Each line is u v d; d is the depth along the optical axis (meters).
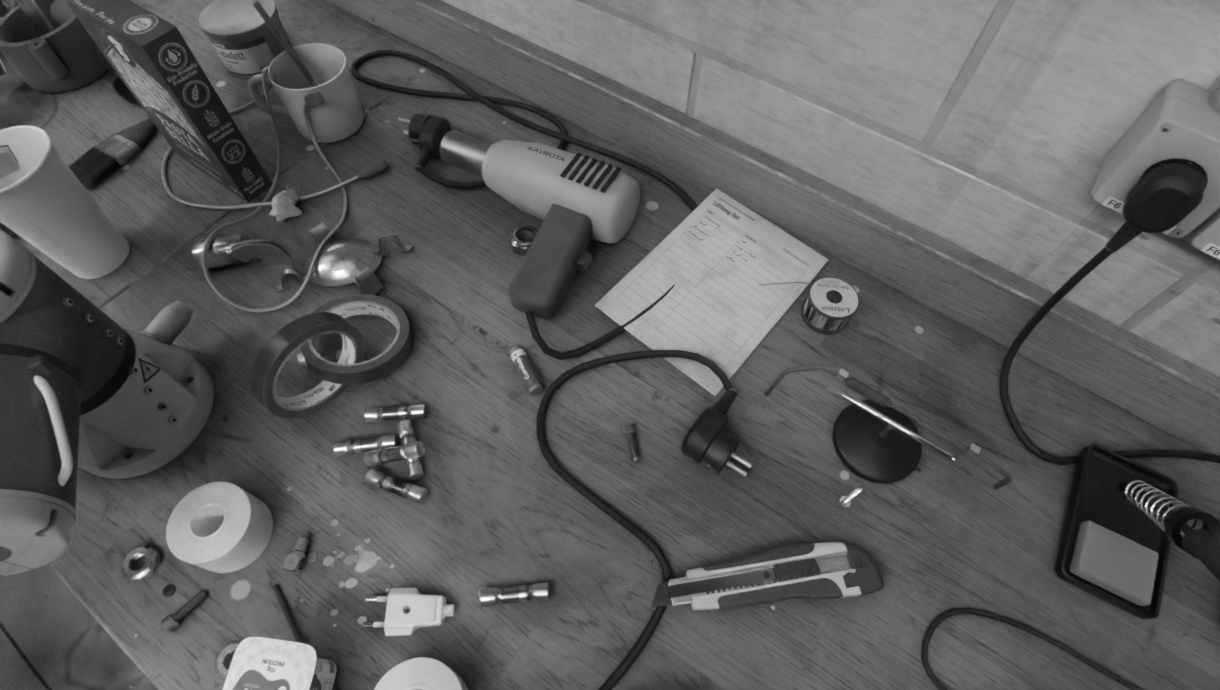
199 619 0.458
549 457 0.525
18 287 0.374
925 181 0.589
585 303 0.615
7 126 0.724
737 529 0.506
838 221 0.615
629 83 0.722
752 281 0.628
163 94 0.566
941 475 0.534
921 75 0.521
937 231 0.621
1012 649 0.464
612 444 0.540
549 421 0.550
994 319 0.587
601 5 0.667
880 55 0.529
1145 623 0.476
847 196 0.604
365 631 0.458
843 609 0.477
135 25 0.519
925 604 0.480
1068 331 0.548
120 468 0.494
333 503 0.506
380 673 0.444
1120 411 0.571
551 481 0.522
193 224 0.652
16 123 0.727
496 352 0.584
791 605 0.477
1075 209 0.523
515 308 0.575
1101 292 0.562
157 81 0.548
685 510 0.513
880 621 0.473
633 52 0.684
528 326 0.599
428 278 0.625
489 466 0.527
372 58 0.803
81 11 0.534
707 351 0.587
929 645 0.465
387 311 0.583
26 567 0.360
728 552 0.496
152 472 0.514
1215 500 0.529
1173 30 0.397
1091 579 0.479
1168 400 0.536
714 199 0.676
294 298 0.599
